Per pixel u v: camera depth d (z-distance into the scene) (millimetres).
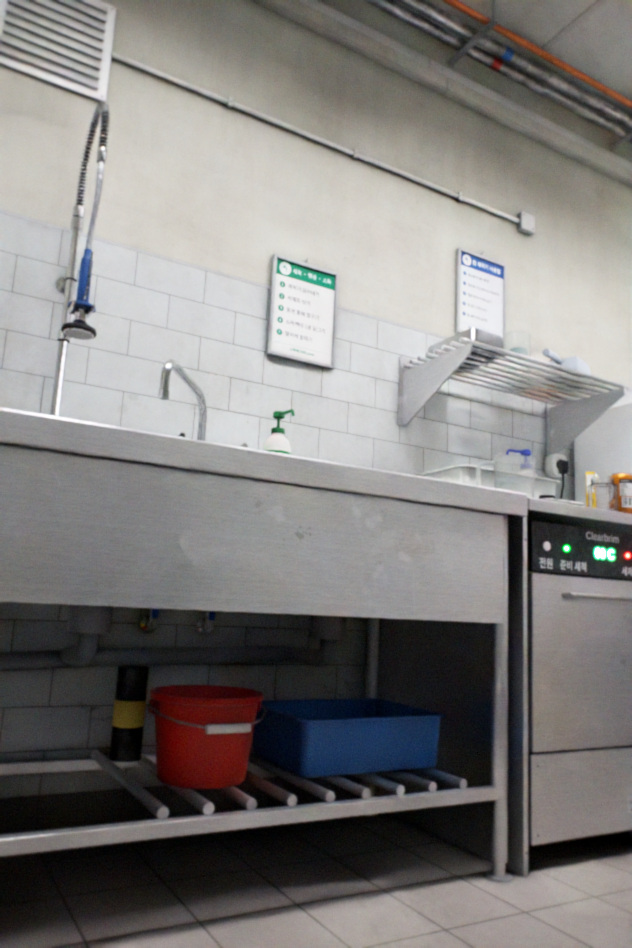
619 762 1794
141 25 2072
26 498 1171
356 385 2277
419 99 2584
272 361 2137
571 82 2798
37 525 1174
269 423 2105
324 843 1749
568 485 2700
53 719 1711
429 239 2518
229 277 2103
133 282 1955
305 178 2288
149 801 1293
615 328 2966
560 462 2616
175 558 1281
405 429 2351
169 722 1404
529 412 2648
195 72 2140
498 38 2702
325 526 1444
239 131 2189
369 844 1758
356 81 2447
